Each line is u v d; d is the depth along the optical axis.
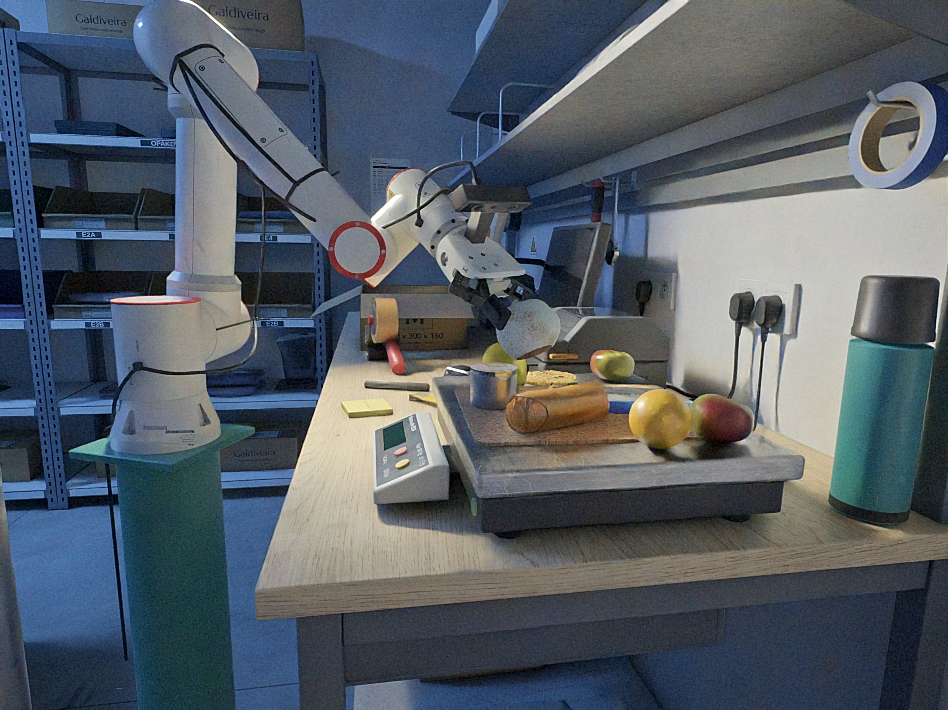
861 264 0.805
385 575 0.519
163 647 0.883
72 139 2.396
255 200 2.996
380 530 0.601
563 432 0.653
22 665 0.438
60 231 2.446
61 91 2.784
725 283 1.115
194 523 0.875
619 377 0.911
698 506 0.609
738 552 0.574
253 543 2.374
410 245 0.926
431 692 1.341
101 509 2.653
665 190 1.267
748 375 1.050
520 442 0.619
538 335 0.772
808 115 0.852
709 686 1.188
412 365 1.448
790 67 0.822
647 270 1.428
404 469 0.659
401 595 0.518
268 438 2.863
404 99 3.073
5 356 2.953
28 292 2.465
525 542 0.582
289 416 3.256
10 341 2.945
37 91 2.779
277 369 3.200
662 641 0.776
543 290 1.571
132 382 0.826
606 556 0.558
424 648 0.716
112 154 2.863
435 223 0.861
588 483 0.565
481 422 0.685
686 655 1.274
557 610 0.578
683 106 1.051
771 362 0.989
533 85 1.574
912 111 0.689
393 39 3.013
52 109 2.803
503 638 0.733
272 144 0.788
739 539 0.596
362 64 3.008
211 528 0.902
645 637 0.771
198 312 0.869
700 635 0.786
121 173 2.902
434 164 3.157
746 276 1.052
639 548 0.574
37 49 2.497
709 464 0.585
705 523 0.629
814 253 0.890
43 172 2.842
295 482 0.720
